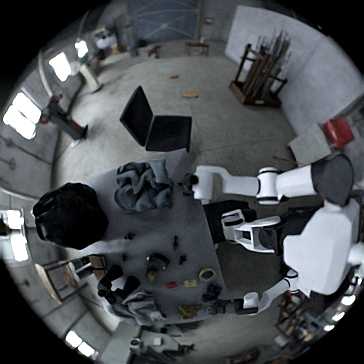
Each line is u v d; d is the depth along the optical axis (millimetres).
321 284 88
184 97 1794
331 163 136
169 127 1119
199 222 668
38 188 929
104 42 1460
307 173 225
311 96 1018
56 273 701
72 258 1095
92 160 1472
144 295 526
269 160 1634
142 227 642
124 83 1884
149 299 507
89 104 1737
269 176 368
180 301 545
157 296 544
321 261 122
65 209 346
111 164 1477
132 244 615
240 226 673
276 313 1015
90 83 1523
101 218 572
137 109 771
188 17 1505
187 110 1725
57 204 303
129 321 397
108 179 684
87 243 450
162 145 1073
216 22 1852
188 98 1792
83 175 1414
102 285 346
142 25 1498
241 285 1228
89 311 745
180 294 559
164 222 657
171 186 648
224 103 1818
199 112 1729
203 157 1566
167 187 643
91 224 490
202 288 577
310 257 164
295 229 264
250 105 1873
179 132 1112
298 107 1476
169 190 634
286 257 274
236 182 407
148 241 627
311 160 1232
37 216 185
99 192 662
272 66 907
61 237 268
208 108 1761
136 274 572
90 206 543
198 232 656
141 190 678
